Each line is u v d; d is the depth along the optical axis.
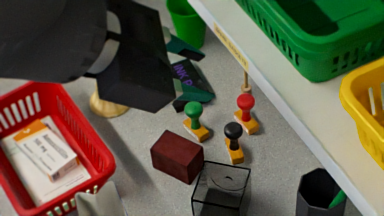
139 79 0.654
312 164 1.199
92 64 0.619
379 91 0.718
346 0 0.847
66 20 0.571
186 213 1.145
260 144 1.225
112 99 0.659
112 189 0.950
